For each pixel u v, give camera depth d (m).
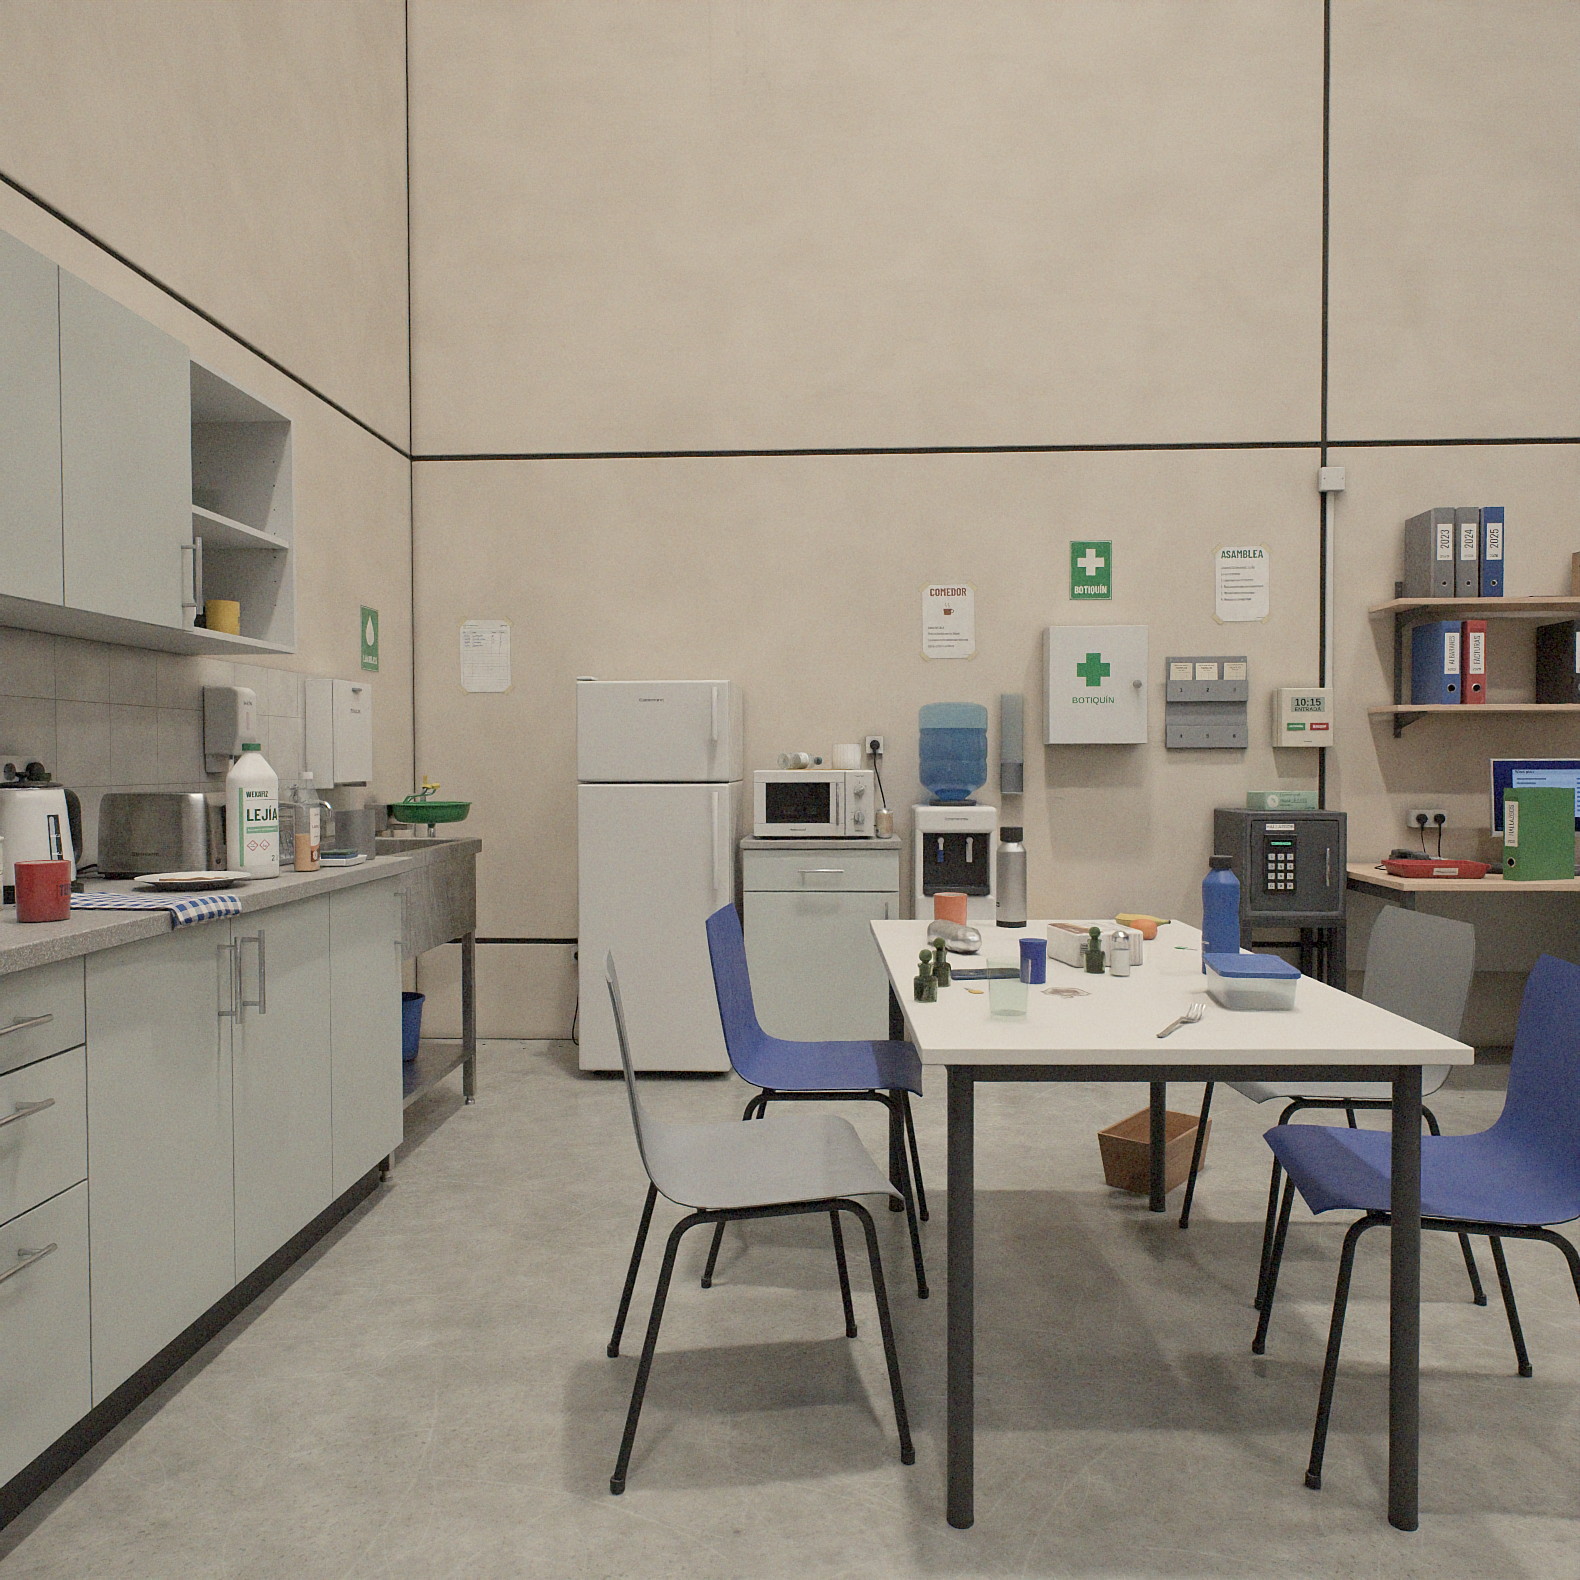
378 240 4.623
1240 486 4.803
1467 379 4.751
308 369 4.019
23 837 2.226
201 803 2.652
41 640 2.668
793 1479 1.936
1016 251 4.824
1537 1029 2.161
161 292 3.156
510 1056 4.711
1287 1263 2.759
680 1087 4.258
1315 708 4.700
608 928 4.320
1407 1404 1.798
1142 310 4.806
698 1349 2.365
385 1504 1.875
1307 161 4.761
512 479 4.944
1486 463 4.755
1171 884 4.852
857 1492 1.902
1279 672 4.812
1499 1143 2.179
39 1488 1.898
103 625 2.551
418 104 4.927
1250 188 4.774
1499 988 4.799
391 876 3.185
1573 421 4.735
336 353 4.240
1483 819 4.787
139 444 2.492
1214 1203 3.132
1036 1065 1.803
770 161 4.863
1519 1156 2.106
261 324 3.696
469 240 4.929
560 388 4.925
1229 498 4.806
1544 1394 2.188
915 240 4.842
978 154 4.822
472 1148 3.595
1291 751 4.817
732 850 4.431
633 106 4.884
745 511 4.900
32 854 2.231
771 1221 3.019
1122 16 4.783
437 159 4.928
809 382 4.876
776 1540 1.785
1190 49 4.773
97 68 2.888
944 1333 2.427
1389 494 4.776
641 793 4.303
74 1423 1.875
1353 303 4.765
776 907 4.480
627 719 4.299
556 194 4.908
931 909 4.542
